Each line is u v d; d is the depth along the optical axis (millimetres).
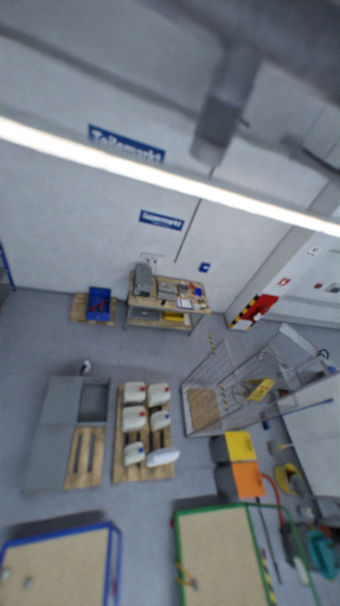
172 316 4524
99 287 4334
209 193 1274
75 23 1928
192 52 2088
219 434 3389
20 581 2046
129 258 3849
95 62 2088
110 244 3597
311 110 2487
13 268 3808
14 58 2048
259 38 1448
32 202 2986
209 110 1720
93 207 3104
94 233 3419
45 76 2134
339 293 5114
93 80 2169
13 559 2104
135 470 2818
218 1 1324
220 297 4875
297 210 1402
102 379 3187
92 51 2040
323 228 1517
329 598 2770
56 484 2327
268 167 2885
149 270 3764
